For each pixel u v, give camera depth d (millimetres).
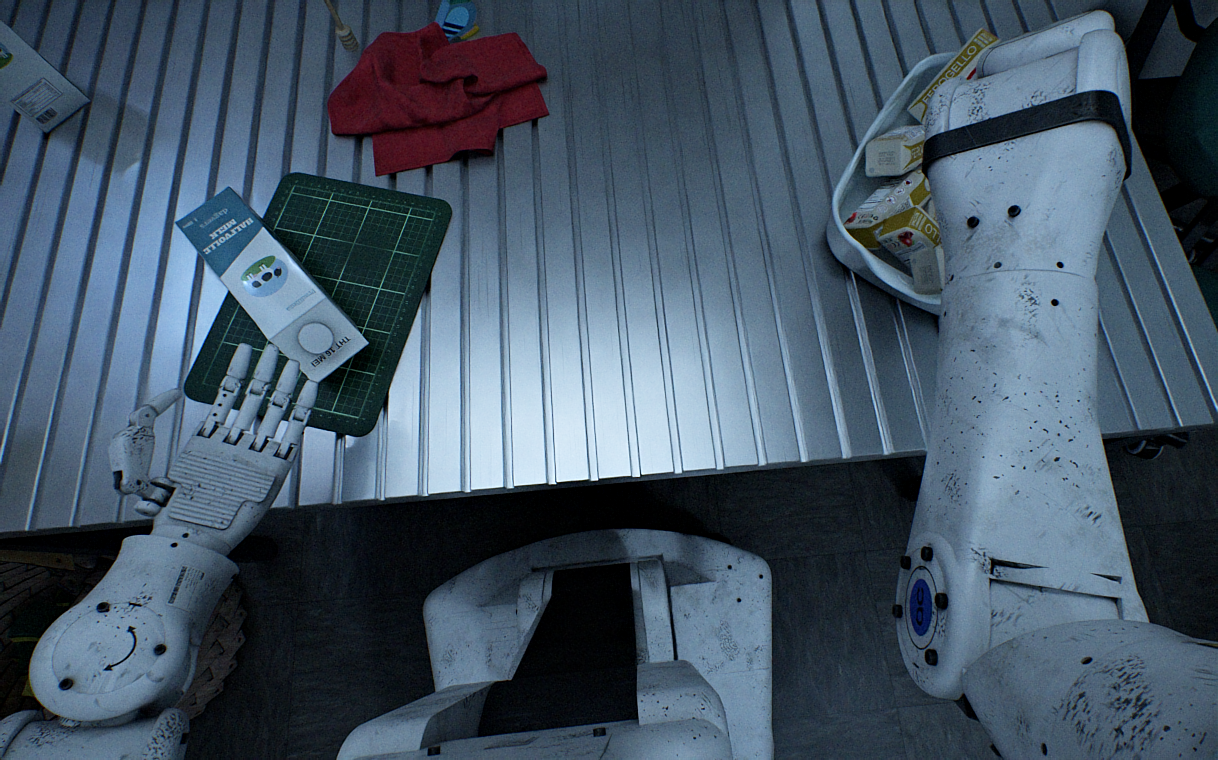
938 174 379
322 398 653
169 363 670
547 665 530
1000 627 291
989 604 292
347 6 831
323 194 734
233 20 826
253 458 511
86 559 986
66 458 638
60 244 718
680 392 655
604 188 736
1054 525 300
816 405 649
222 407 522
